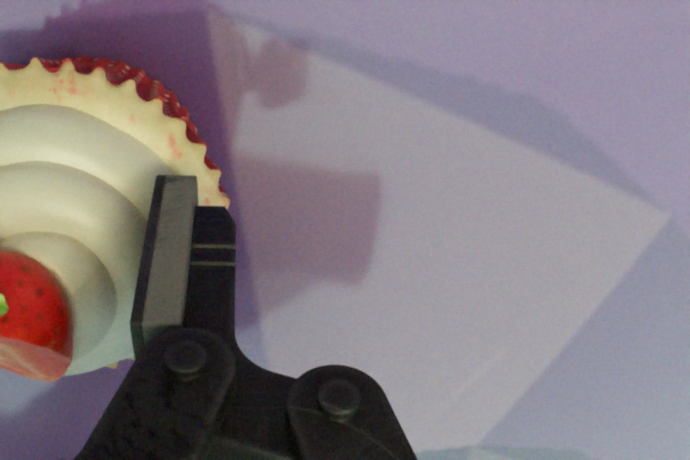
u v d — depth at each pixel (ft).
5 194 0.352
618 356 0.704
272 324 0.631
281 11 0.506
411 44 0.529
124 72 0.491
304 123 0.548
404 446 0.246
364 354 0.660
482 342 0.671
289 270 0.608
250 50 0.517
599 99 0.568
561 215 0.615
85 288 0.361
